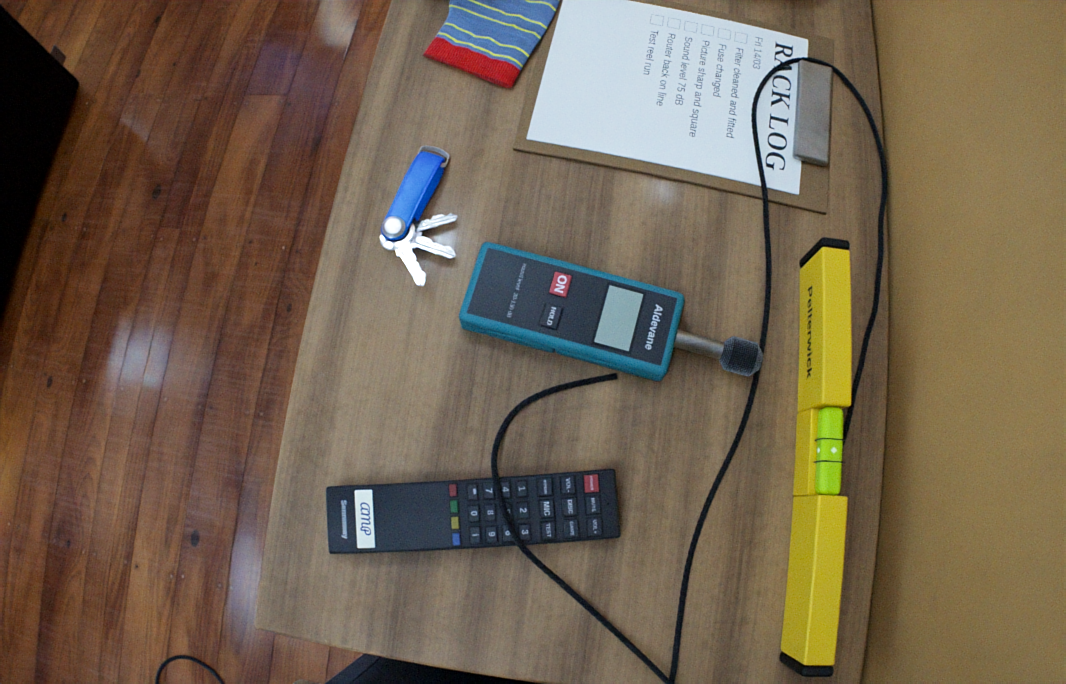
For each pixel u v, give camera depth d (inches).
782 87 20.94
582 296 18.50
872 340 19.27
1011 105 13.41
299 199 56.70
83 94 60.08
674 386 19.03
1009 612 11.54
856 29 21.78
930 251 17.32
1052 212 11.83
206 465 51.74
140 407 52.81
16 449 51.98
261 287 54.98
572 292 18.53
